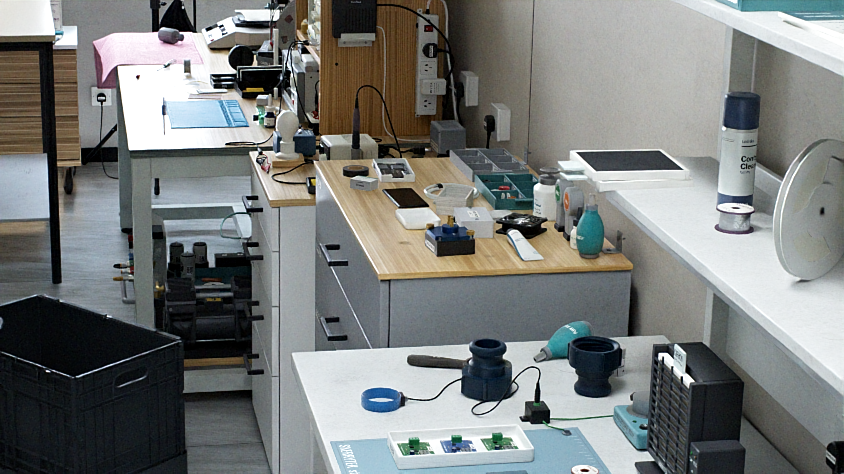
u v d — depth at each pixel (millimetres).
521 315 3229
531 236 3391
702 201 2490
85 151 7446
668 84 3101
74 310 4433
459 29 4794
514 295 3215
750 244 2279
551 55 3865
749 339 2713
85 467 4025
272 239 4089
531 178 3803
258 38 5943
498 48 4354
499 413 2765
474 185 3790
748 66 2685
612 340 2865
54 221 5752
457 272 3175
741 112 2381
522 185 3730
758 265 2187
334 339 3571
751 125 2388
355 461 2563
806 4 2091
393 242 3344
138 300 4641
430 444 2621
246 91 5227
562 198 3408
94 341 4408
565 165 2593
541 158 3979
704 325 2828
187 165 4567
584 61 3613
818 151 2077
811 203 2092
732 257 2219
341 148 4223
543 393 2855
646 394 2709
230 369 4791
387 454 2591
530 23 4036
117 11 7317
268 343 4237
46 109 5634
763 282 2117
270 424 4255
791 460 2610
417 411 2766
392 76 4691
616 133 3413
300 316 4155
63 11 7272
